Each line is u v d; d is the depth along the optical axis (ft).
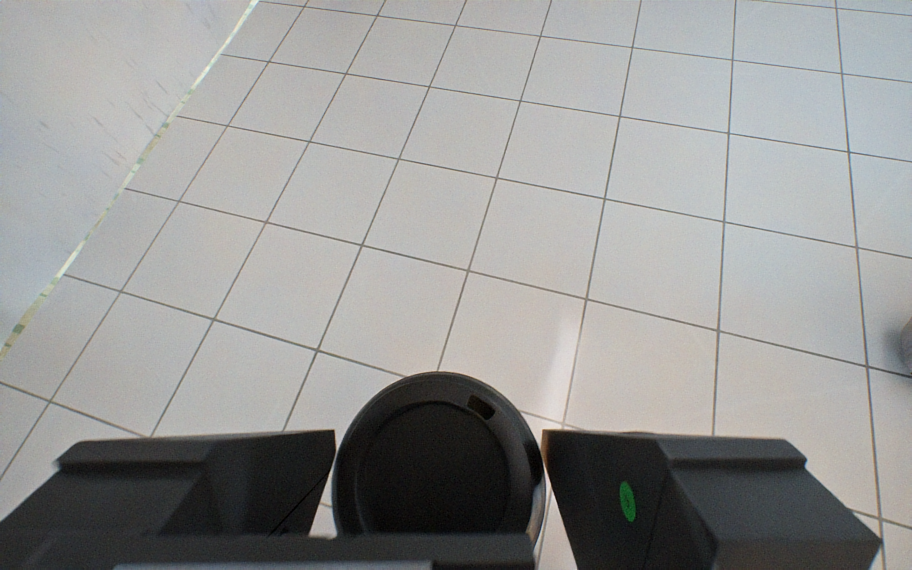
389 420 0.511
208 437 0.280
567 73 1.217
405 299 0.968
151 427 0.896
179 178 1.175
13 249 0.975
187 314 0.999
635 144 1.094
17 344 1.003
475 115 1.180
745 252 0.947
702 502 0.217
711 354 0.862
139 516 0.205
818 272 0.914
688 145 1.079
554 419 0.836
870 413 0.794
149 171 1.195
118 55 1.097
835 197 0.984
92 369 0.961
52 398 0.941
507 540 0.184
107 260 1.081
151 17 1.155
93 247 1.102
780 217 0.975
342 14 1.412
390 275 0.997
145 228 1.113
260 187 1.138
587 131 1.124
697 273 0.936
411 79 1.259
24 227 0.983
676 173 1.047
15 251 0.980
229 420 0.888
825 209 0.974
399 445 0.506
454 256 1.003
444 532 0.468
